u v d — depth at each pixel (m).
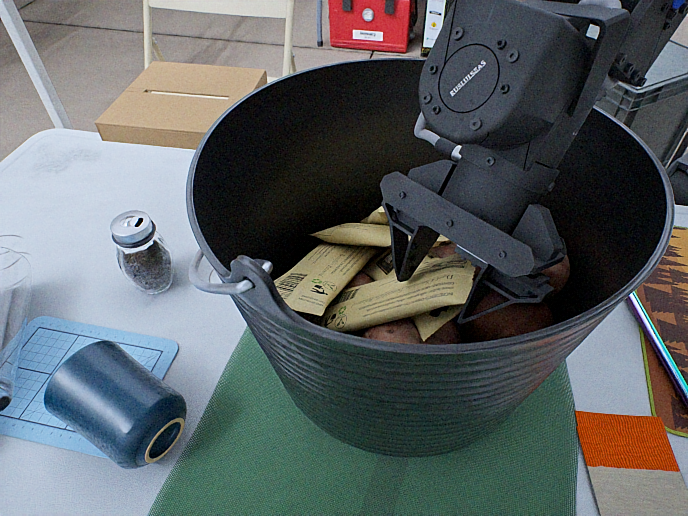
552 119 0.268
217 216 0.389
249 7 1.461
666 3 0.260
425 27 2.575
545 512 0.427
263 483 0.447
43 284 0.614
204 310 0.583
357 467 0.455
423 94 0.268
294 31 2.932
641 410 0.491
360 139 0.517
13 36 1.043
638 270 0.306
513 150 0.287
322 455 0.463
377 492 0.440
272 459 0.461
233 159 0.422
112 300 0.595
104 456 0.464
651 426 0.477
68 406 0.429
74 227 0.684
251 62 2.663
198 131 0.565
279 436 0.476
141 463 0.430
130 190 0.739
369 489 0.442
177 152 0.805
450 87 0.259
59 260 0.642
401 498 0.437
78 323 0.570
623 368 0.524
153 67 0.674
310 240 0.549
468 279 0.357
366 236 0.455
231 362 0.532
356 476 0.450
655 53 0.290
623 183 0.385
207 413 0.493
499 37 0.241
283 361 0.343
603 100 1.670
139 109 0.599
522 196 0.312
